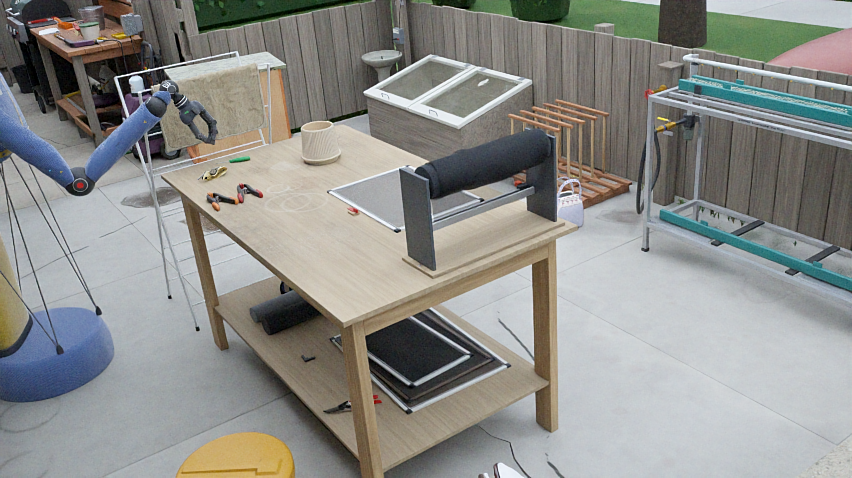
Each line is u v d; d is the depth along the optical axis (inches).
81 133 274.51
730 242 152.94
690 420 120.49
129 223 205.35
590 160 209.99
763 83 161.38
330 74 261.57
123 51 250.04
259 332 135.21
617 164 202.30
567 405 125.98
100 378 143.28
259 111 148.62
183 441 125.70
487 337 128.26
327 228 111.29
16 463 124.21
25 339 143.54
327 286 96.37
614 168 203.62
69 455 124.90
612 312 149.11
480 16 228.98
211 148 212.86
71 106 283.79
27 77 336.31
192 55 234.13
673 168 185.83
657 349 137.46
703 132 167.30
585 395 127.85
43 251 194.19
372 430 99.21
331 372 123.10
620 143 199.17
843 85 134.39
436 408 113.18
